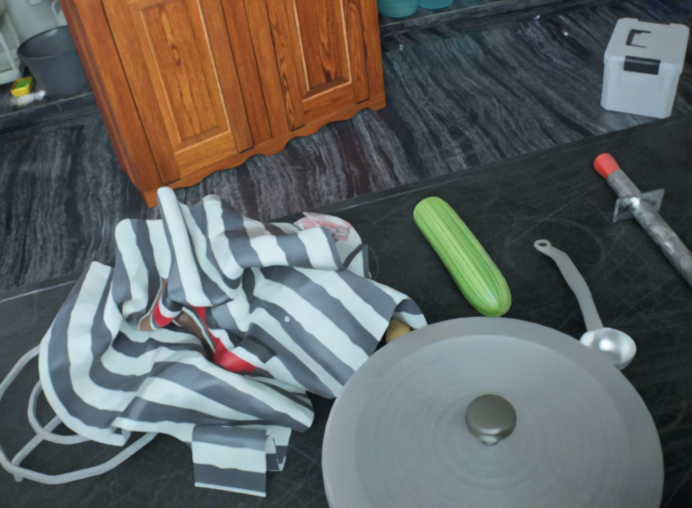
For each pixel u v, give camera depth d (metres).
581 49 2.681
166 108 1.995
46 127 2.630
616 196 0.668
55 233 2.093
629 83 2.220
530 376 0.428
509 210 0.668
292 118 2.262
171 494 0.469
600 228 0.635
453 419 0.409
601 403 0.408
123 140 1.979
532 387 0.421
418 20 2.929
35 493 0.478
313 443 0.491
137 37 1.830
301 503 0.456
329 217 0.630
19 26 2.982
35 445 0.487
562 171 0.708
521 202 0.675
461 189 0.701
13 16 2.947
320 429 0.499
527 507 0.363
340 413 0.422
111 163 2.370
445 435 0.402
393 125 2.370
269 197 2.121
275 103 2.194
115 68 1.839
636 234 0.624
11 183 2.344
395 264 0.625
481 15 3.000
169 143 2.053
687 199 0.655
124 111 1.919
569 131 2.242
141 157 2.024
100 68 1.815
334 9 2.137
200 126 2.085
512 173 0.713
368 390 0.432
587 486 0.368
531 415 0.406
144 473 0.484
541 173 0.708
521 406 0.411
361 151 2.266
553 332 0.454
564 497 0.365
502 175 0.712
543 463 0.381
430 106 2.445
